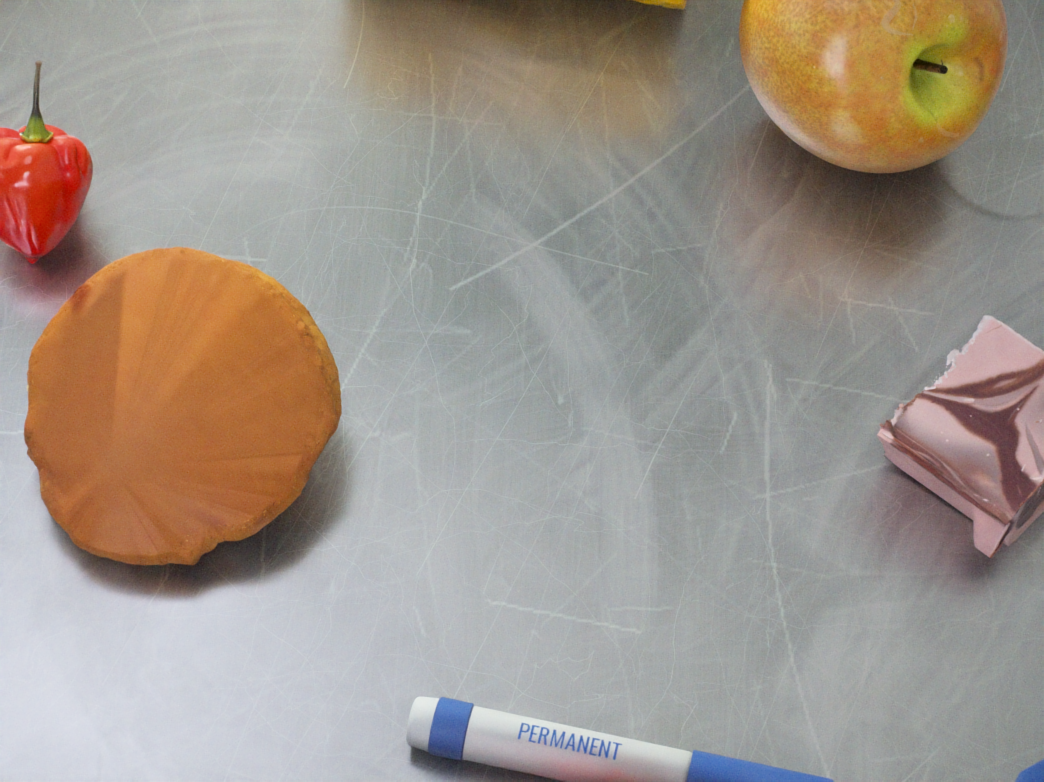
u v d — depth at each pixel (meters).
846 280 1.047
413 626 0.972
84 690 0.957
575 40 1.100
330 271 1.043
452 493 0.998
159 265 0.990
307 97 1.083
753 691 0.963
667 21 1.105
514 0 1.109
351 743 0.949
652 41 1.100
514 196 1.062
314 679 0.961
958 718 0.959
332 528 0.990
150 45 1.093
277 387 0.976
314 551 0.985
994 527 0.972
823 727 0.956
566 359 1.027
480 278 1.043
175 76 1.086
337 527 0.990
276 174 1.065
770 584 0.983
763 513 0.997
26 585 0.976
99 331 0.986
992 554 0.977
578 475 1.003
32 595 0.974
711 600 0.979
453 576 0.982
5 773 0.941
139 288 0.989
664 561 0.987
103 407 0.979
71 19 1.099
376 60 1.092
